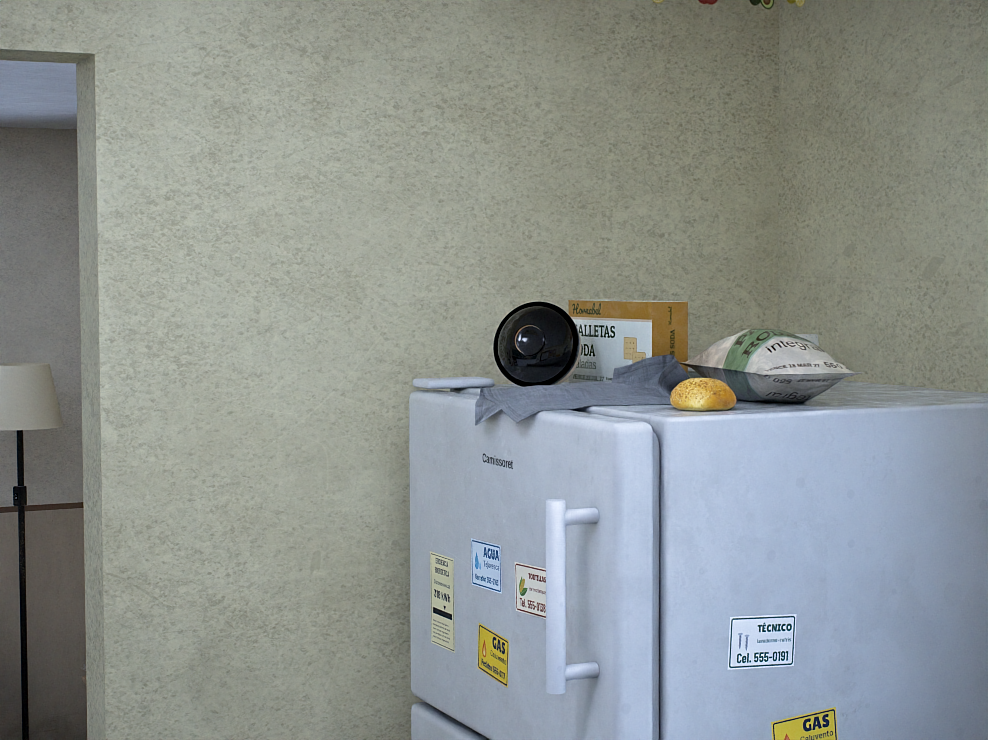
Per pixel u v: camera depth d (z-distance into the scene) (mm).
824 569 2000
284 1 2395
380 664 2504
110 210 2308
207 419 2378
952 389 2385
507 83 2543
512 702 2130
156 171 2331
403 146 2479
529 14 2552
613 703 1899
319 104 2423
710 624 1938
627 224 2639
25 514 6405
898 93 2473
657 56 2646
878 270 2526
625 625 1892
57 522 6455
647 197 2651
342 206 2445
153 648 2362
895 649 2049
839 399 2161
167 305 2347
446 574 2305
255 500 2413
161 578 2362
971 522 2087
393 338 2487
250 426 2404
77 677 6516
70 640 6498
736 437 1941
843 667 2018
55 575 6462
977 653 2101
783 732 1987
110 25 2296
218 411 2384
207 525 2386
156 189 2333
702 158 2689
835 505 2002
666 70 2654
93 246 2328
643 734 1909
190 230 2355
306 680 2458
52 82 4830
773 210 2749
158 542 2358
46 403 6032
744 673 1961
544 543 2039
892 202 2492
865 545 2023
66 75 4659
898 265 2484
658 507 1916
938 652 2076
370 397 2477
